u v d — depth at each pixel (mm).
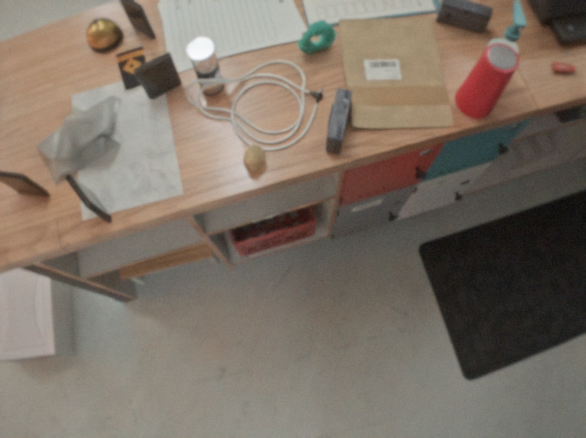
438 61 977
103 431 1642
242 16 1017
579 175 1899
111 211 896
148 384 1692
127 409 1666
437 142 961
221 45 996
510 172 1801
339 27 1003
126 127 948
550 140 1815
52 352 1566
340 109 879
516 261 1789
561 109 989
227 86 971
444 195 1618
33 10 2212
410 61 978
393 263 1807
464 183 1525
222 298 1780
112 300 1783
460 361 1693
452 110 947
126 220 891
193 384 1691
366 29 1002
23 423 1648
